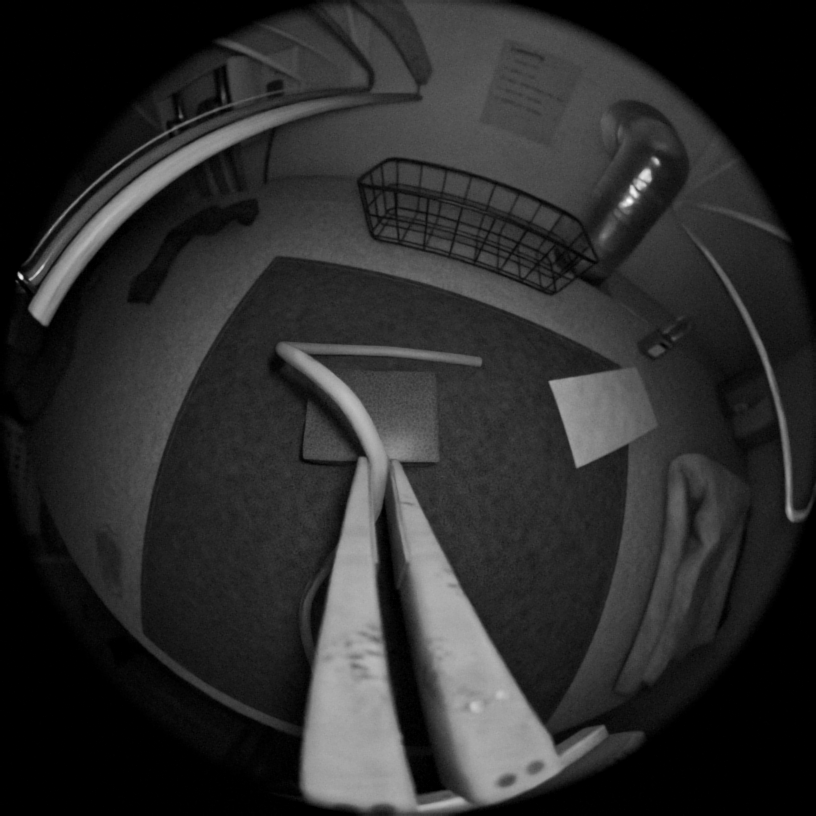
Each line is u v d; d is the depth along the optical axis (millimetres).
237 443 150
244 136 51
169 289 193
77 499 90
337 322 193
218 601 107
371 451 95
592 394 200
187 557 114
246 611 110
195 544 119
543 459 175
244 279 205
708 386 276
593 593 138
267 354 176
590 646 120
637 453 194
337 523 143
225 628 99
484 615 130
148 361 162
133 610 75
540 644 121
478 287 233
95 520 94
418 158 263
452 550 146
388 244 241
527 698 97
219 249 220
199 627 93
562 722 77
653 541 161
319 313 194
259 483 144
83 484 100
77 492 92
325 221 249
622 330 255
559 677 105
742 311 84
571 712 83
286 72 87
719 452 225
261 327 184
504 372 196
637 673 77
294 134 223
